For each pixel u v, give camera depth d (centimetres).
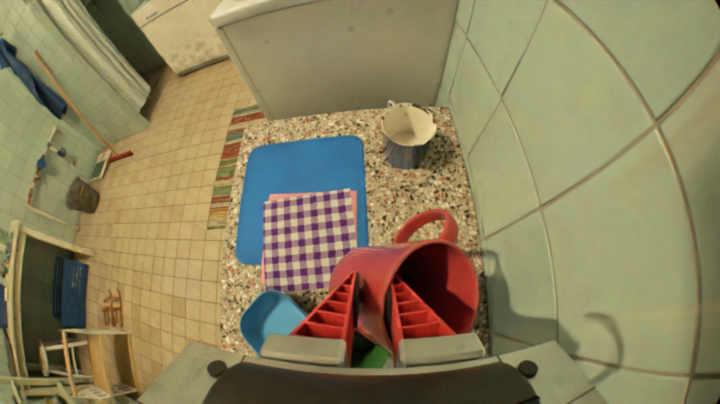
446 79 44.4
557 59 13.7
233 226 40.8
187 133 134.3
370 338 13.8
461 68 35.8
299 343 7.0
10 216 47.3
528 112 20.2
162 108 151.9
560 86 14.4
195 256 102.8
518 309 23.4
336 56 42.0
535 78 17.6
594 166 12.2
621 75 7.6
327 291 35.4
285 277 36.5
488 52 25.5
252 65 42.0
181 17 110.2
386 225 38.1
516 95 21.8
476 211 37.3
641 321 6.4
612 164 10.3
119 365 80.2
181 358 5.1
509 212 26.6
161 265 102.8
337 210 39.5
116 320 87.3
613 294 9.7
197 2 103.6
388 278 12.1
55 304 81.8
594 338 10.6
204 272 99.5
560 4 10.6
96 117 113.7
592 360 10.1
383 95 52.9
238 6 29.2
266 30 34.7
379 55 41.9
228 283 37.1
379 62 43.6
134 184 126.4
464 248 35.4
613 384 6.8
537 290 20.0
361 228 38.2
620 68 7.5
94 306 96.2
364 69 45.4
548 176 18.5
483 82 29.2
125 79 113.1
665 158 5.5
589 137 12.3
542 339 17.6
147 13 95.3
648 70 5.1
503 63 22.8
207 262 101.1
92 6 79.3
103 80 92.6
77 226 122.8
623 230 9.4
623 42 6.2
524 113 21.0
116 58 99.6
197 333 88.9
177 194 117.4
